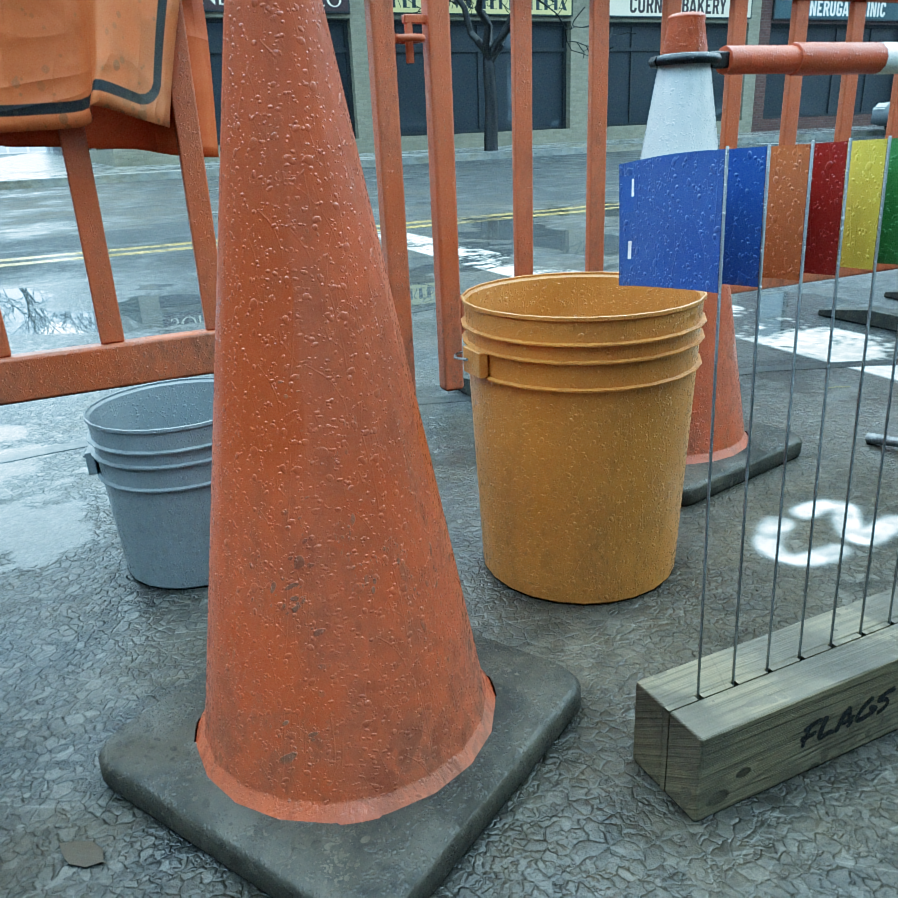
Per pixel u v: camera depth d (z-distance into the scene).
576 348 0.892
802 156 0.609
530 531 1.005
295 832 0.665
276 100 0.567
